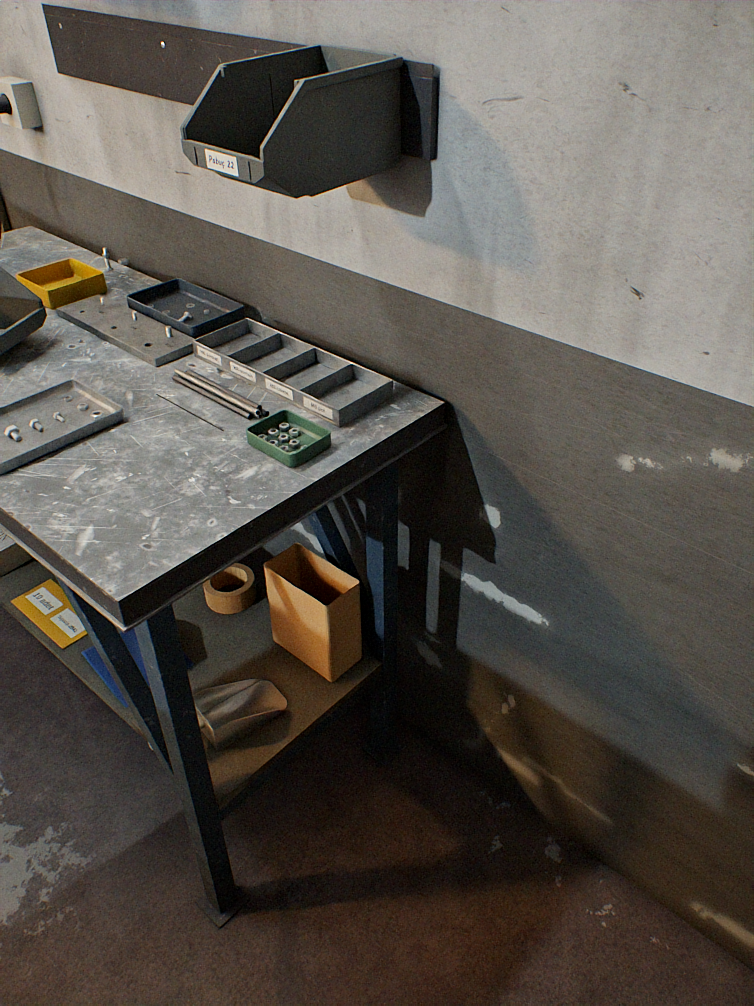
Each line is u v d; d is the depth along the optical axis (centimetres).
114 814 162.5
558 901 148.3
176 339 137.4
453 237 110.1
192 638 159.5
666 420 100.9
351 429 117.4
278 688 149.4
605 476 111.3
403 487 142.5
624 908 147.3
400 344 126.4
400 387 127.2
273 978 138.2
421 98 101.9
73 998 136.1
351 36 106.4
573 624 129.3
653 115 85.4
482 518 132.2
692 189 86.2
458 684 159.5
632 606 119.0
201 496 104.5
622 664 126.0
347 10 105.0
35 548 100.9
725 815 126.2
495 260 107.1
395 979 138.0
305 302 137.2
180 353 135.2
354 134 100.4
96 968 139.8
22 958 141.2
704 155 83.9
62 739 176.8
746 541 101.3
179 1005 135.1
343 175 101.7
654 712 126.2
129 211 160.7
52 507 102.8
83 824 160.9
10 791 166.9
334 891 149.8
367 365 134.0
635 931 144.2
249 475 108.3
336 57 107.3
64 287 150.0
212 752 138.5
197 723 117.5
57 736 177.5
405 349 126.2
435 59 99.6
